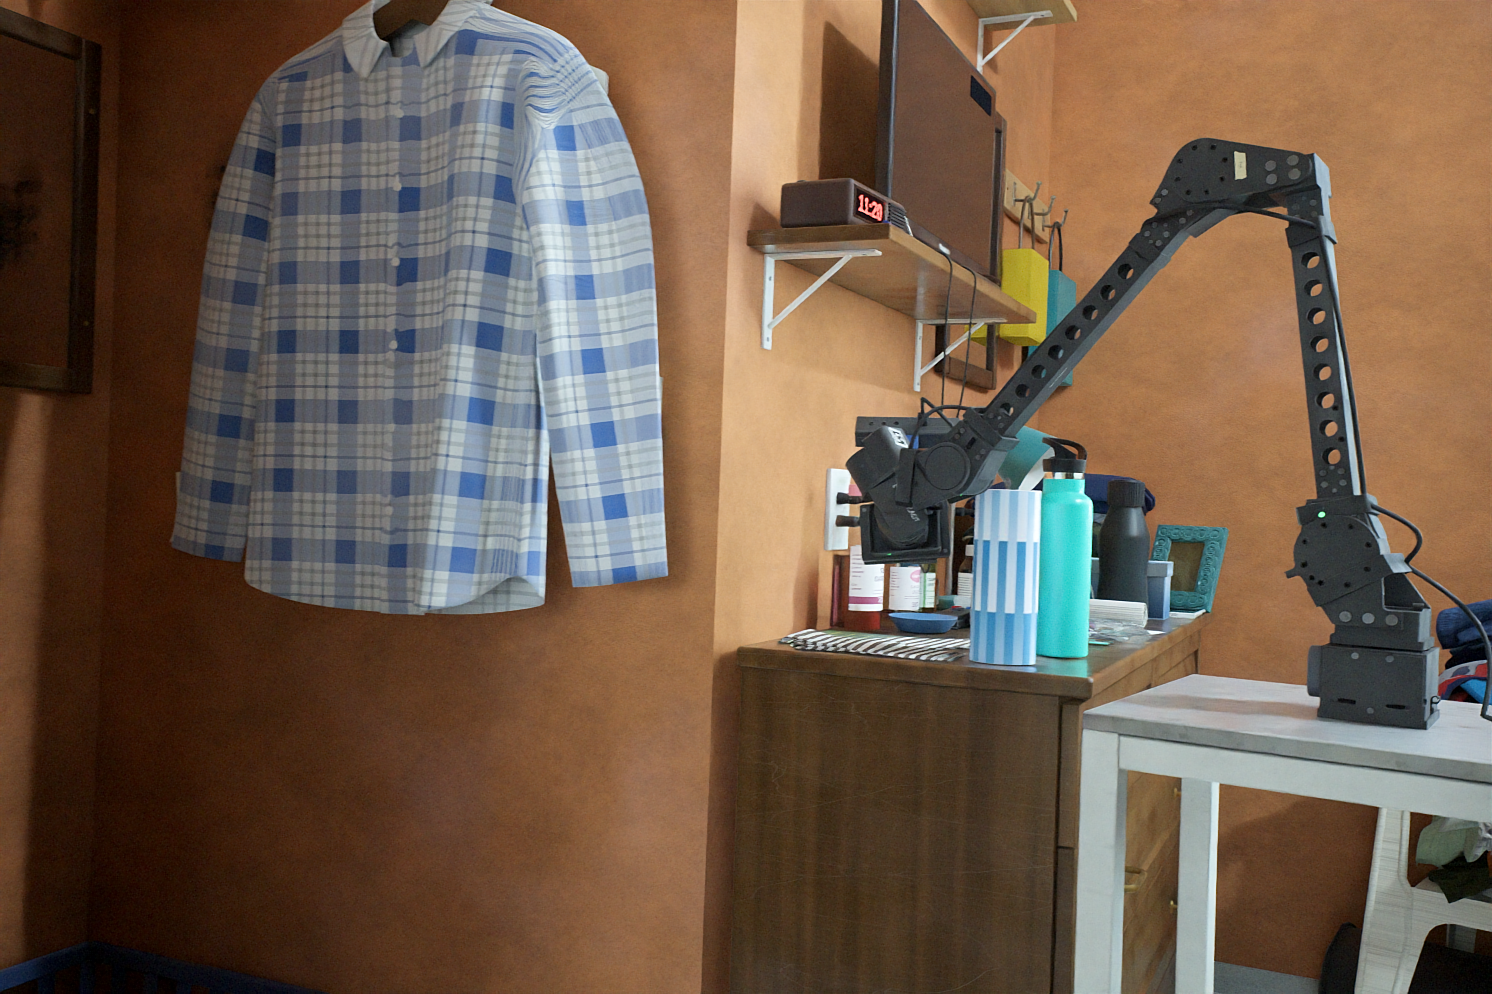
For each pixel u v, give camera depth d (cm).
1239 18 307.3
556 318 153.1
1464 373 287.8
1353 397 126.4
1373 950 242.2
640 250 157.1
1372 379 294.9
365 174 166.1
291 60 172.7
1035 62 307.9
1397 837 242.3
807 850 166.0
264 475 169.8
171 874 204.1
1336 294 128.1
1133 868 181.7
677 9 170.8
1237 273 306.5
